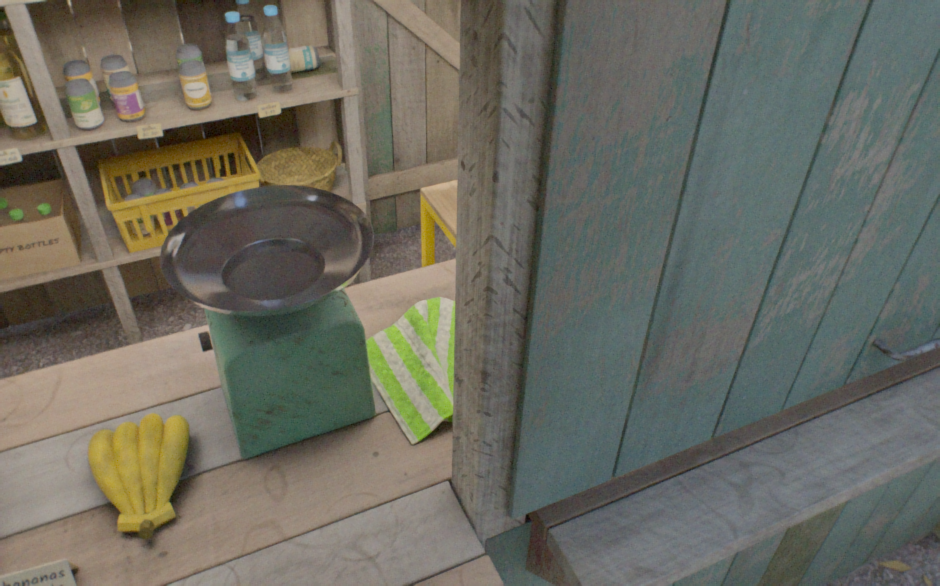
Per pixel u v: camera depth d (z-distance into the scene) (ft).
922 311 3.665
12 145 6.244
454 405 3.016
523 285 2.403
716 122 2.252
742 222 2.608
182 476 3.355
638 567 3.054
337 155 8.766
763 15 2.076
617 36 1.908
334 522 3.202
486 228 2.232
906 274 3.361
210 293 2.979
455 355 2.834
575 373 2.725
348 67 7.029
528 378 2.622
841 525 5.380
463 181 2.306
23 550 3.065
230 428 3.565
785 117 2.372
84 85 6.228
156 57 7.324
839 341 3.479
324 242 3.277
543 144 2.086
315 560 3.052
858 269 3.151
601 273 2.447
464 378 2.804
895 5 2.276
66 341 8.374
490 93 1.971
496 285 2.349
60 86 7.114
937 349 4.060
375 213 9.658
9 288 6.907
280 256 3.284
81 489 3.292
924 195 3.018
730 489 3.350
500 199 2.141
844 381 3.771
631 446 3.236
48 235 6.841
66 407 3.647
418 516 3.217
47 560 3.033
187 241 3.177
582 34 1.859
